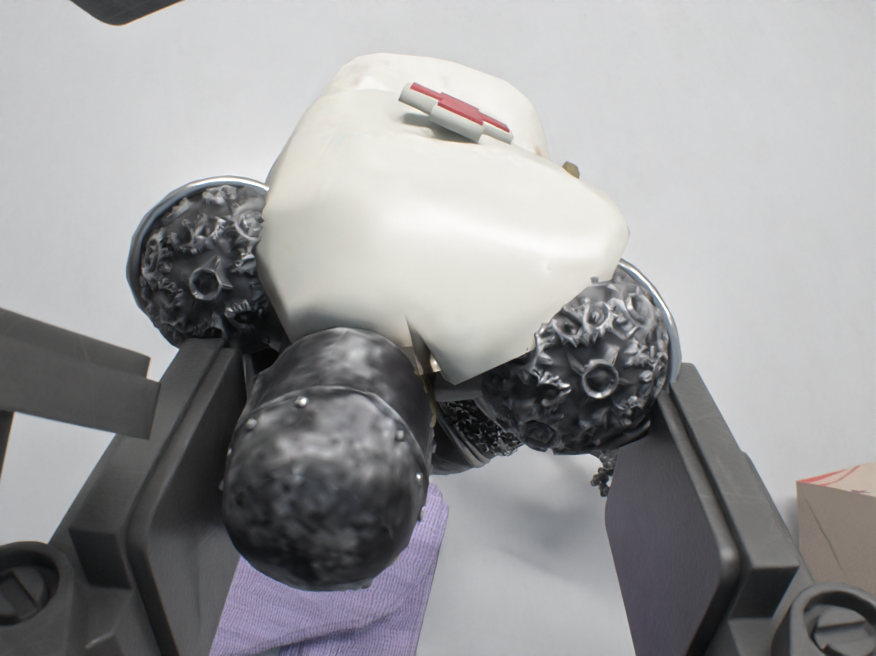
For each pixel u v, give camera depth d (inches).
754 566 2.33
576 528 16.60
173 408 3.04
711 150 19.80
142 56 19.42
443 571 16.12
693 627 2.63
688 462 2.94
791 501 17.10
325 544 2.62
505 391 3.33
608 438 3.41
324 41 19.90
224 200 3.67
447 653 15.60
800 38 21.40
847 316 18.66
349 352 3.02
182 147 18.66
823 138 20.30
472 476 16.78
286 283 3.35
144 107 18.94
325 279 3.24
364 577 2.75
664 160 19.57
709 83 20.49
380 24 20.20
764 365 18.07
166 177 18.39
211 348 3.52
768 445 17.47
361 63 7.28
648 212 19.06
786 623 2.25
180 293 3.51
